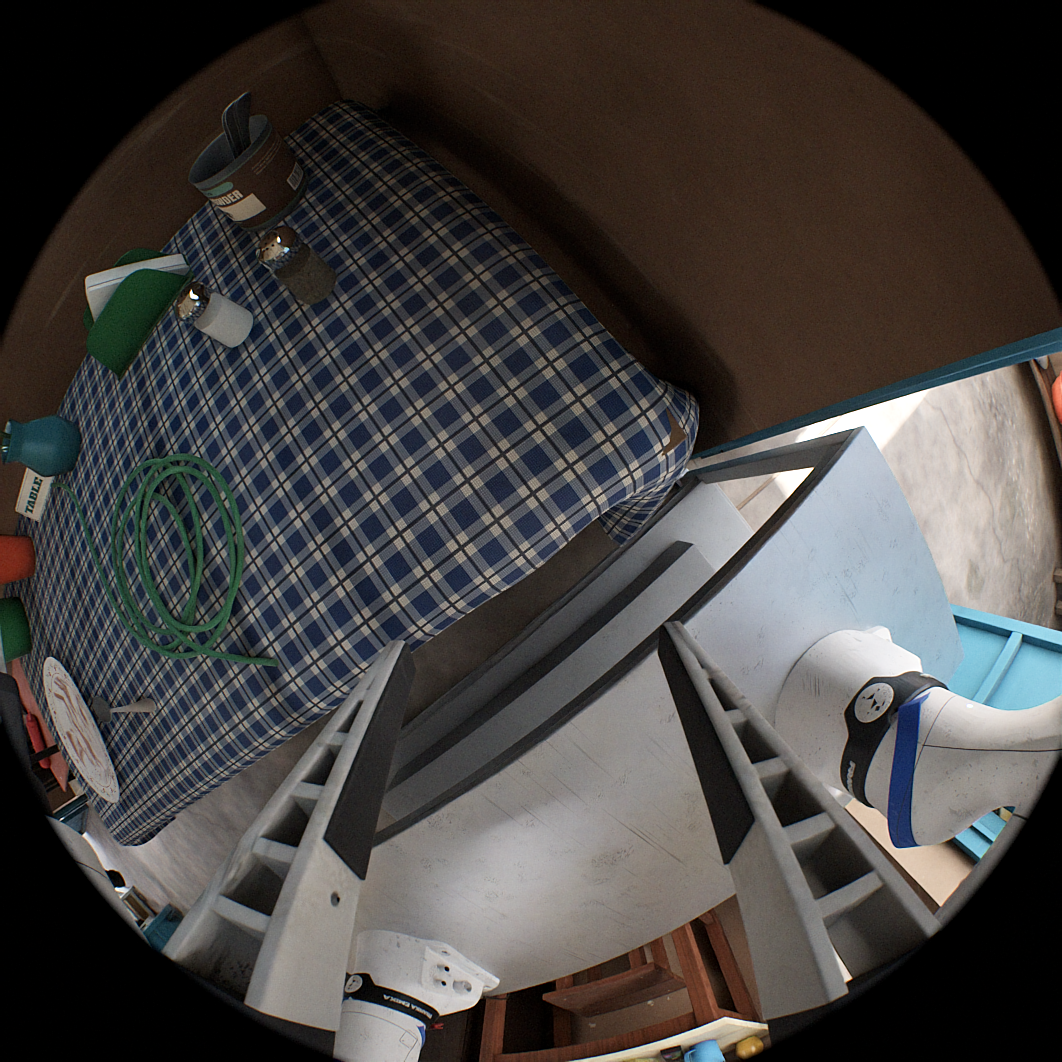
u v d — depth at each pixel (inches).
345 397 11.75
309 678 11.84
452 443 11.78
